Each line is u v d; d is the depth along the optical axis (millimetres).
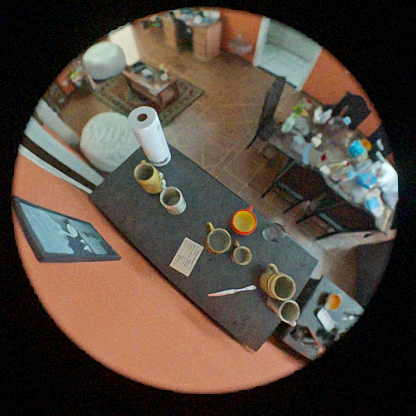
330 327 1150
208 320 711
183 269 774
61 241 355
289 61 3513
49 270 267
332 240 2322
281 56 3566
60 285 261
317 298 1250
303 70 3427
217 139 2809
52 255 283
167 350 333
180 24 2825
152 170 815
